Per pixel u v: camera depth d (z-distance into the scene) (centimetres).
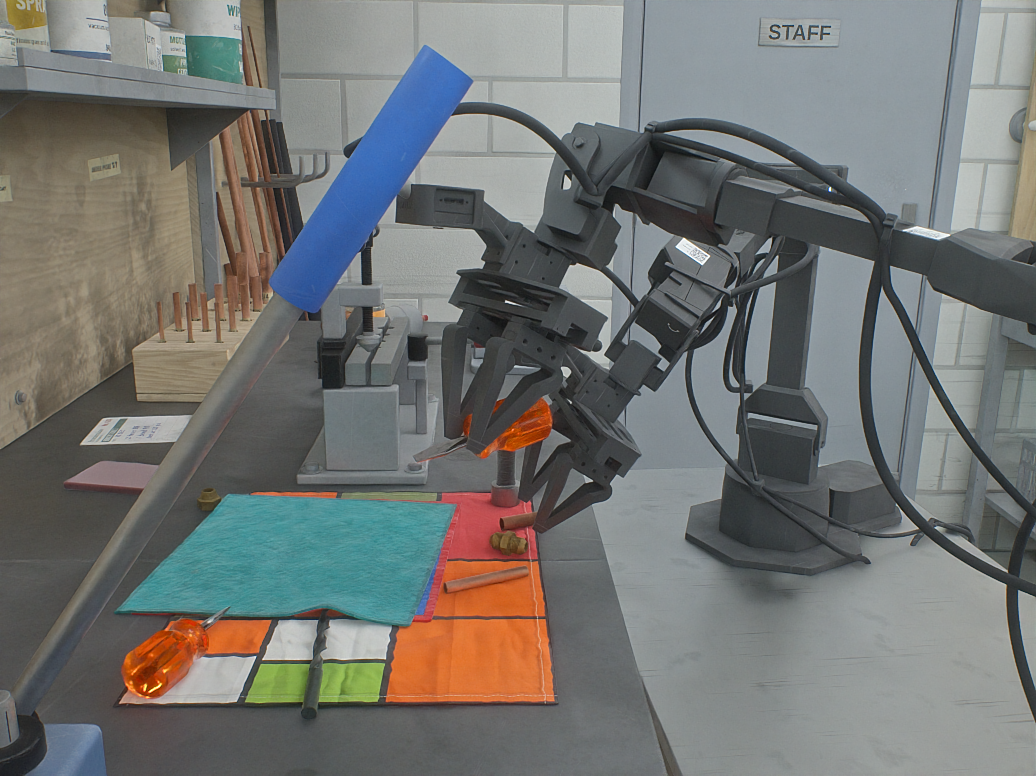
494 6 248.9
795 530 108.2
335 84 252.7
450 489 100.1
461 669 66.6
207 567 80.3
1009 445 286.3
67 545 85.6
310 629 71.6
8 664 66.8
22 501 95.3
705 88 257.5
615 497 126.6
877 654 89.5
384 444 101.0
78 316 130.0
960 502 290.8
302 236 42.7
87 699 62.9
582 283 268.9
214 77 155.4
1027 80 258.2
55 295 123.0
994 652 90.1
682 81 256.8
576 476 104.4
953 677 85.9
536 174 260.5
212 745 58.4
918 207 267.9
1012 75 257.7
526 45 251.7
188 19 152.3
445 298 268.9
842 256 270.9
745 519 110.1
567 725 60.9
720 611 97.0
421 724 60.8
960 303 274.2
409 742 59.0
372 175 41.6
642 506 123.7
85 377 132.4
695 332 78.8
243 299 146.2
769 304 273.9
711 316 83.0
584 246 61.5
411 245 264.5
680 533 115.6
